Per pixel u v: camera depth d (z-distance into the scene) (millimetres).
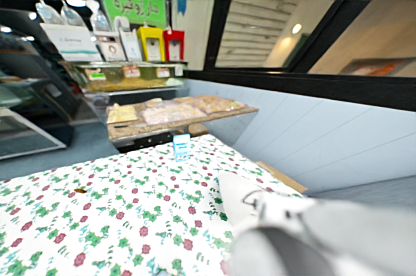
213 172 598
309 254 72
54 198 489
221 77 1437
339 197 780
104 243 363
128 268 317
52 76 2946
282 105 1014
